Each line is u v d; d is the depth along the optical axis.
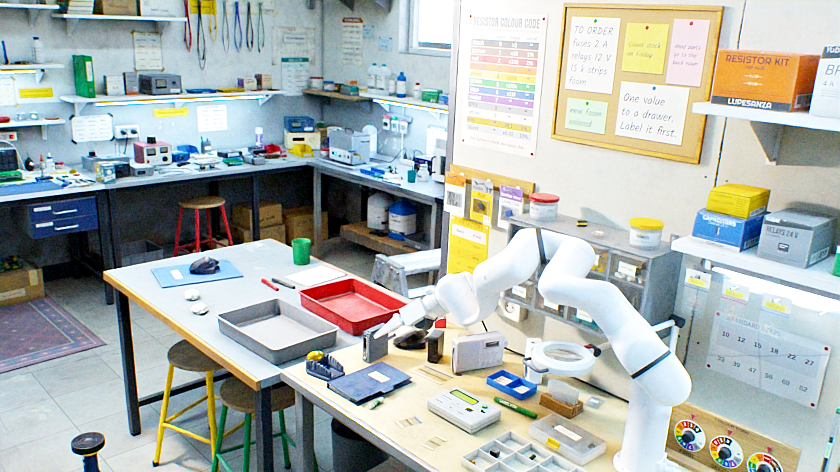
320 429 3.234
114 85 4.675
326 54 5.851
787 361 1.641
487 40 2.109
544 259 1.621
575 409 1.893
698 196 1.726
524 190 2.101
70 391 3.451
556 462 1.677
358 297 2.742
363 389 1.952
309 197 6.172
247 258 3.131
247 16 5.327
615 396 1.994
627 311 1.529
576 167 1.967
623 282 1.739
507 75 2.079
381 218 5.401
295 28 5.652
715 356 1.769
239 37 5.343
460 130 2.259
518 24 2.016
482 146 2.202
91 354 3.832
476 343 2.097
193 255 3.138
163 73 5.014
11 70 4.167
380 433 1.778
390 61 5.304
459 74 2.218
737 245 1.491
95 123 4.776
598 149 1.906
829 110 1.314
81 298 4.565
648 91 1.760
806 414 1.632
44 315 4.276
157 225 5.274
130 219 5.119
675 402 1.499
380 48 5.357
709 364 1.785
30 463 2.890
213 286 2.792
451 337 2.340
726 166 1.662
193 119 5.257
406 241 5.053
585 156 1.939
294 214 5.750
